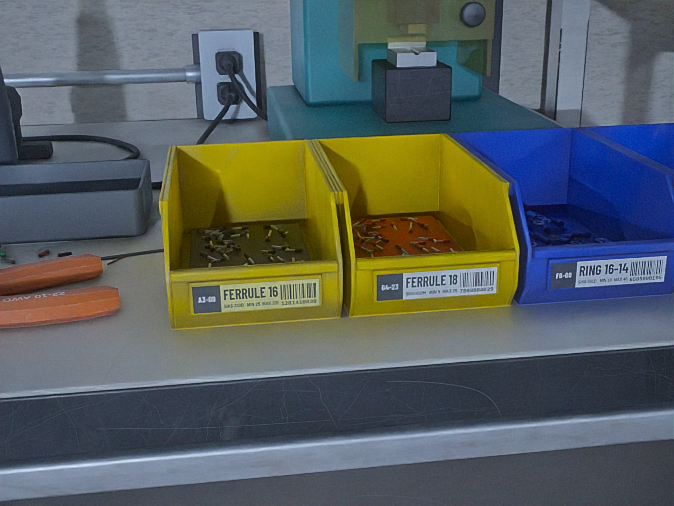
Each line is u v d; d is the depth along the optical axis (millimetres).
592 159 664
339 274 515
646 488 571
